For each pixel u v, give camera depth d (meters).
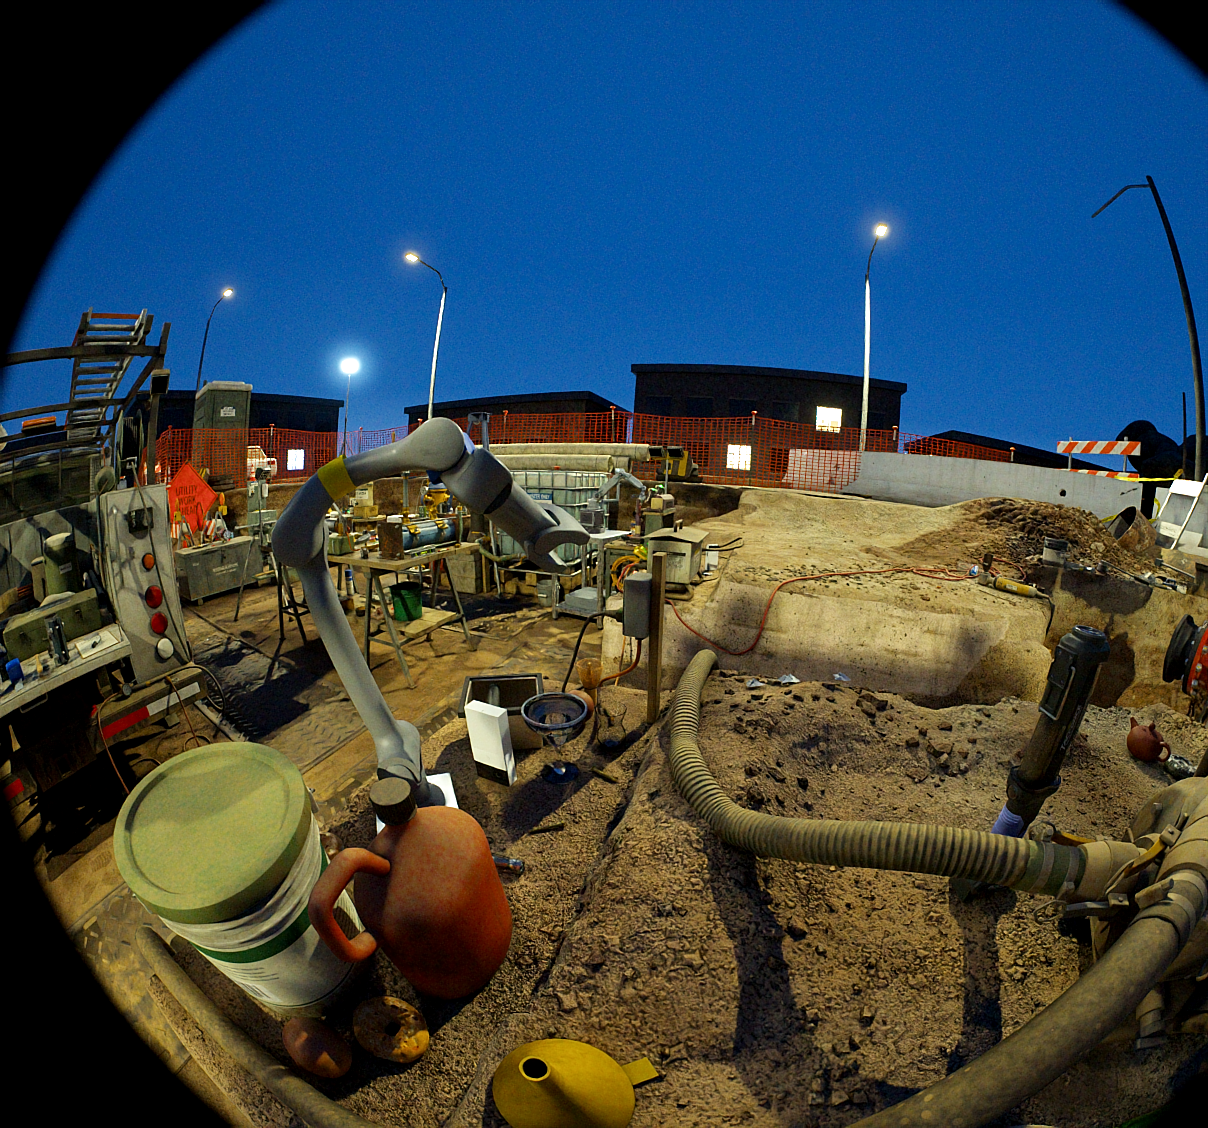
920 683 1.563
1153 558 2.849
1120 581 2.113
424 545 2.567
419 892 0.256
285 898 0.181
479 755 0.649
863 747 0.671
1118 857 0.191
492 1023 0.249
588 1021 0.230
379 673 2.515
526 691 0.876
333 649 0.431
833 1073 0.175
